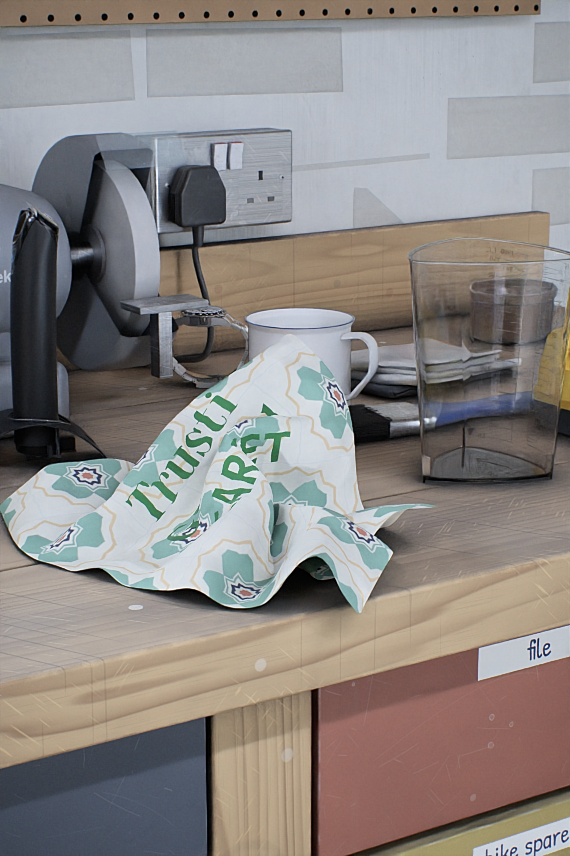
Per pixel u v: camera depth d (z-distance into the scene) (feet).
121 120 5.305
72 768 3.282
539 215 6.126
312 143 5.679
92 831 3.335
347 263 5.740
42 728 3.078
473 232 5.988
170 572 3.436
